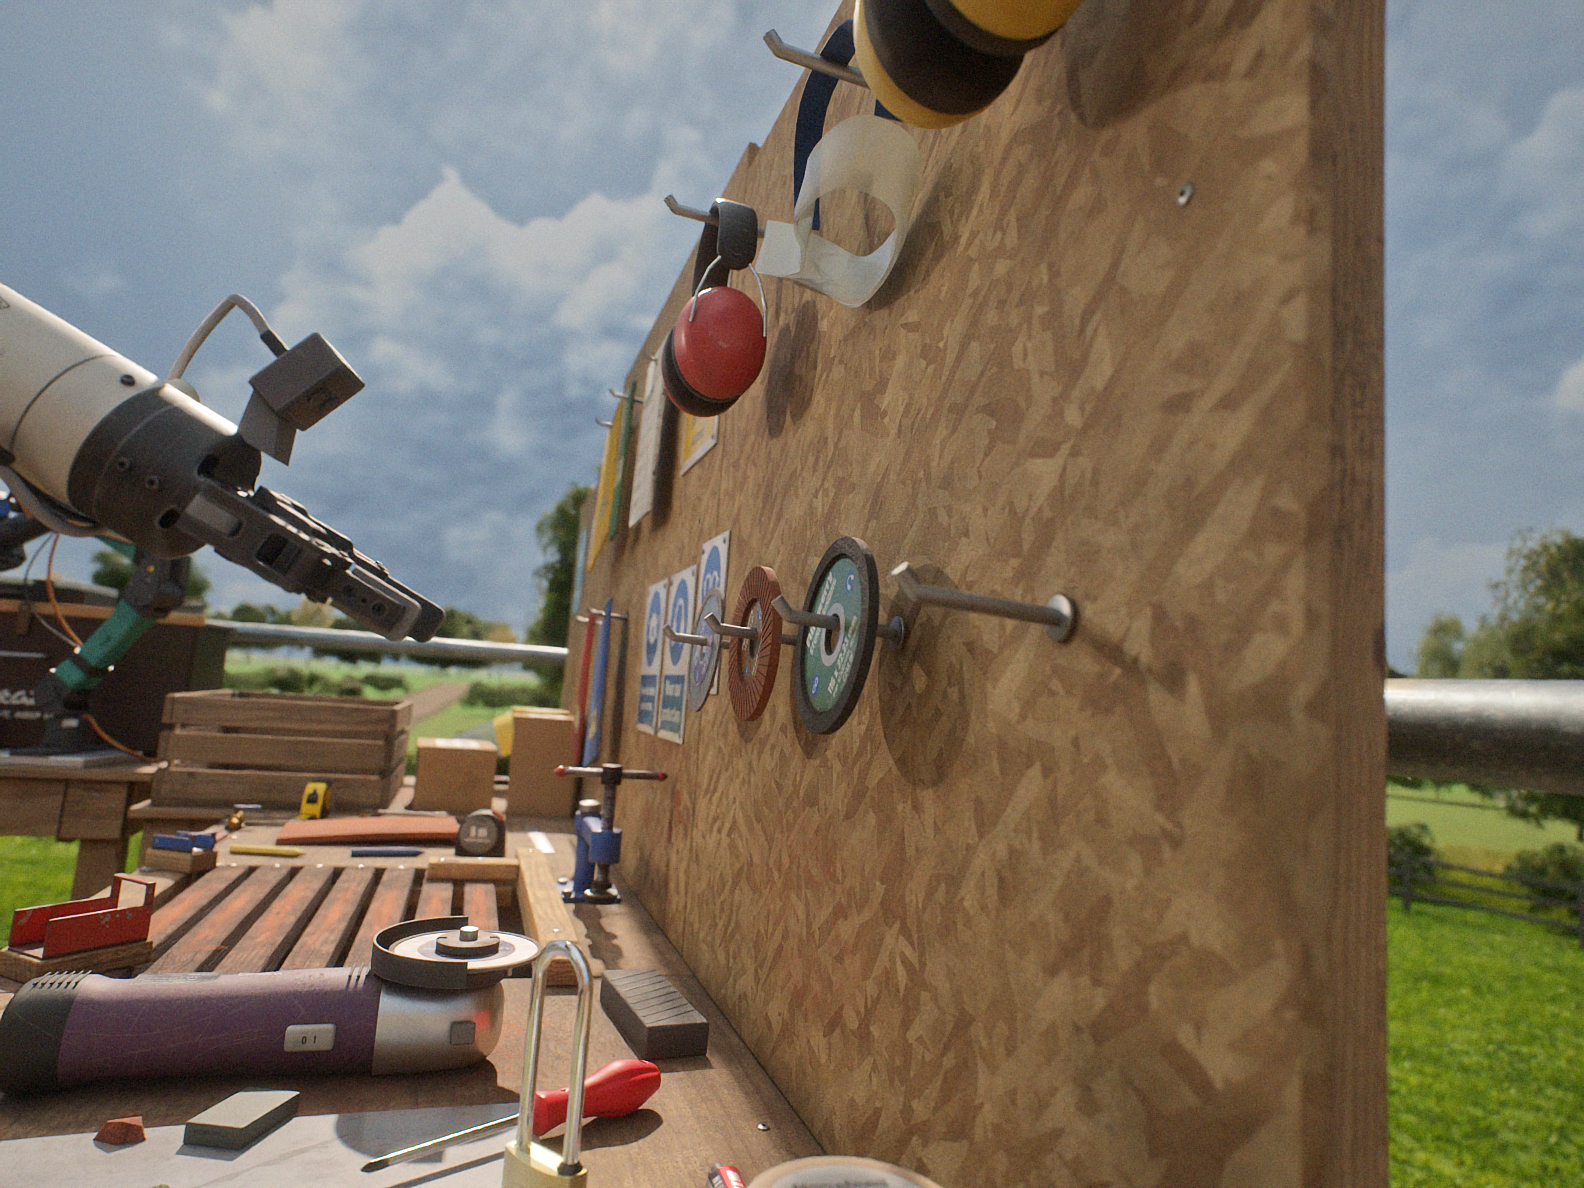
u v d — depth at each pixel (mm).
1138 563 376
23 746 1999
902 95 438
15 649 2009
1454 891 23687
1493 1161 8429
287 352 480
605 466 1866
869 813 596
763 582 707
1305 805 291
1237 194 344
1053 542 434
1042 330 461
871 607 514
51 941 803
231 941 996
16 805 1773
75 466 448
